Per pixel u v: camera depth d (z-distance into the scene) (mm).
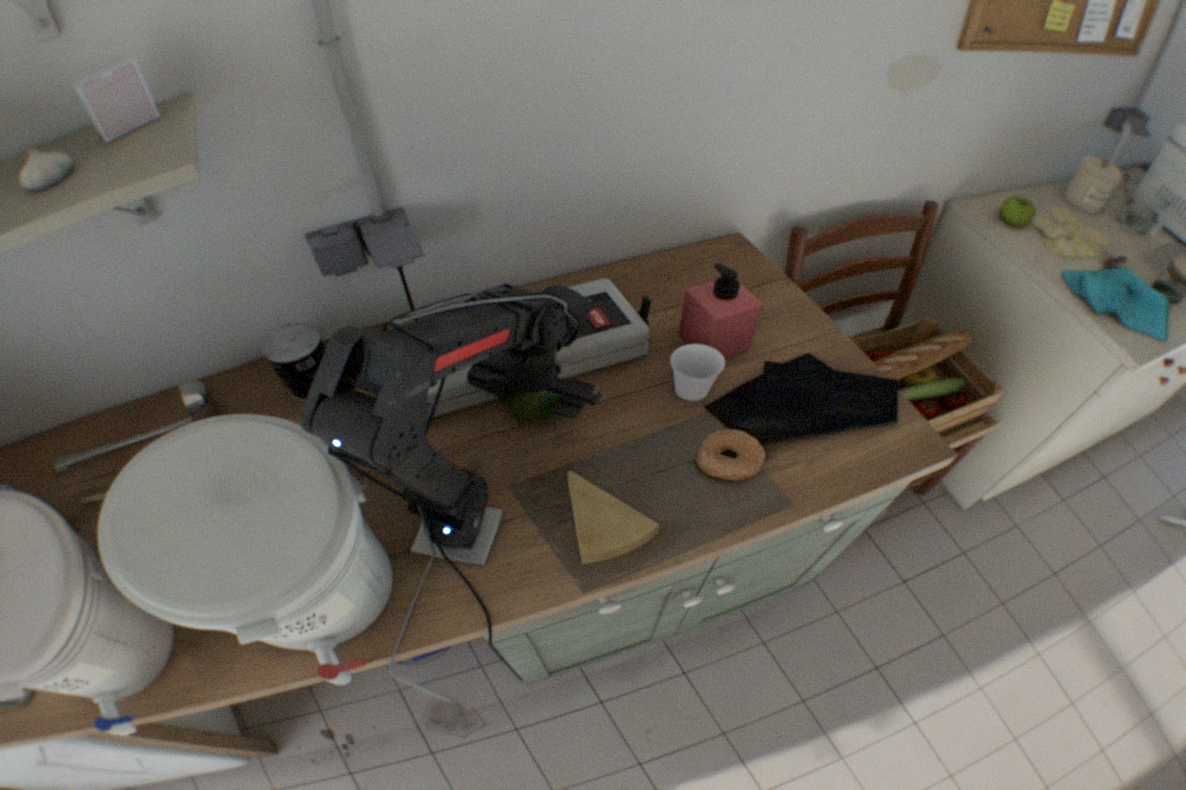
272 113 761
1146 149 1567
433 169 943
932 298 1676
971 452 1781
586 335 1046
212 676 808
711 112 1022
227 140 768
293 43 685
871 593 1766
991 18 969
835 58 988
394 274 1097
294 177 862
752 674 1644
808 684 1622
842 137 1169
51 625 583
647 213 1186
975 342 1600
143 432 1042
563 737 1552
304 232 952
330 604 714
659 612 1316
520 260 1179
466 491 824
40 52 539
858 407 1049
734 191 1210
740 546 952
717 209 1239
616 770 1499
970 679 1600
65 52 557
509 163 984
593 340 1041
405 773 1485
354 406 590
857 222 1361
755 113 1053
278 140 801
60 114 622
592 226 1168
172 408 1071
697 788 1465
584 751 1530
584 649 1398
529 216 1096
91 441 1031
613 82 911
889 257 1494
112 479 988
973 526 1875
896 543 1853
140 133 624
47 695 765
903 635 1689
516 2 742
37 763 765
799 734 1541
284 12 642
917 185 1377
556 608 890
